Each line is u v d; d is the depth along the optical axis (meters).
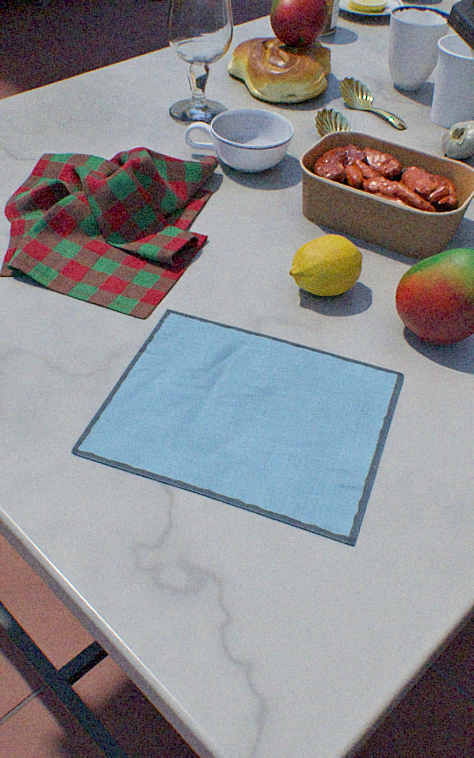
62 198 0.770
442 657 1.247
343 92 0.983
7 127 0.902
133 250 0.714
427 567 0.488
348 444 0.560
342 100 0.997
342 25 1.200
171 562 0.483
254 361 0.621
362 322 0.665
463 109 0.928
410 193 0.711
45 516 0.504
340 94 1.010
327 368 0.618
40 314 0.655
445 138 0.886
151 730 1.144
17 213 0.762
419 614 0.464
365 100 0.992
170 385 0.596
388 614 0.463
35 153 0.859
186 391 0.592
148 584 0.471
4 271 0.694
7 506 0.508
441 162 0.778
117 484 0.526
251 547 0.493
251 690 0.425
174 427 0.564
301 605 0.465
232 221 0.774
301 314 0.670
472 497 0.531
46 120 0.919
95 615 0.455
